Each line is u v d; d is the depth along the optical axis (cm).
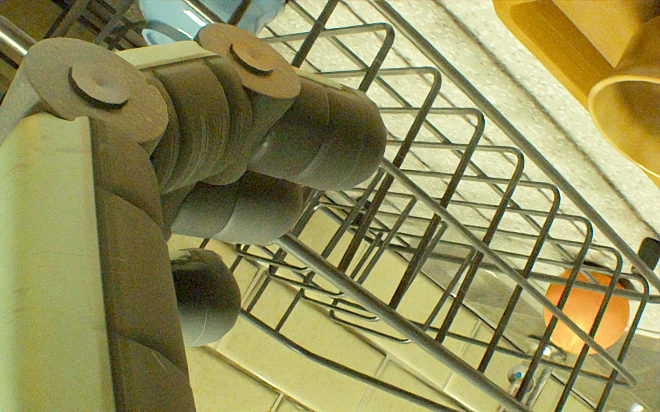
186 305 13.2
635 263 46.5
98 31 61.4
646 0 29.6
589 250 55.9
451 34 41.0
